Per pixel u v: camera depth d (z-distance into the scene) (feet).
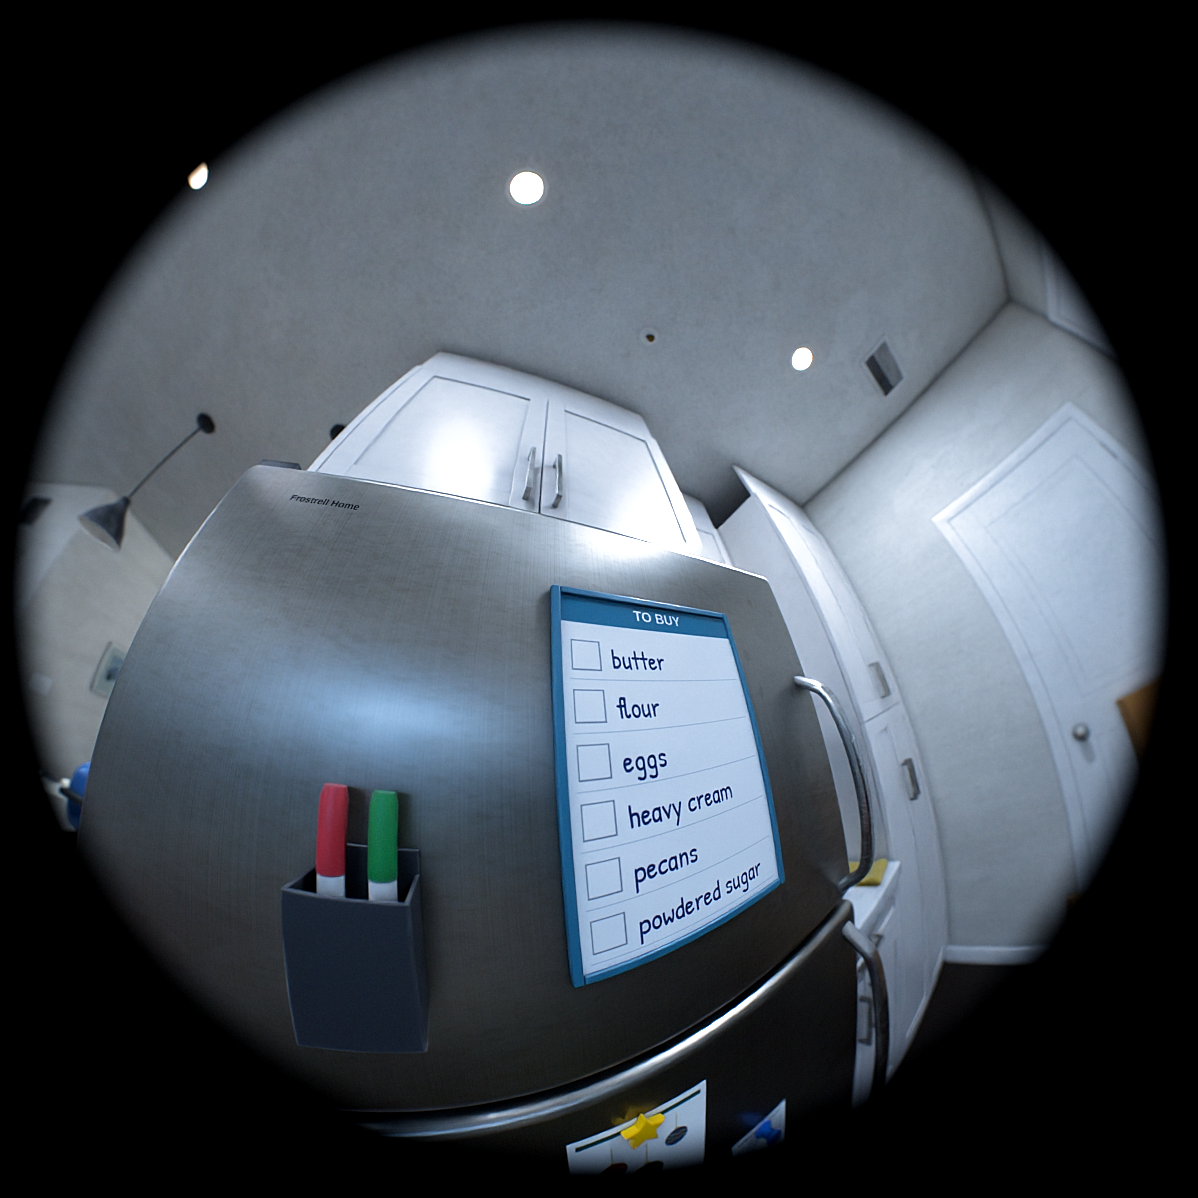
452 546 0.776
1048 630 1.213
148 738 0.188
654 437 4.026
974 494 2.190
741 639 1.097
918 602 3.051
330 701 0.453
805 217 1.274
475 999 0.243
